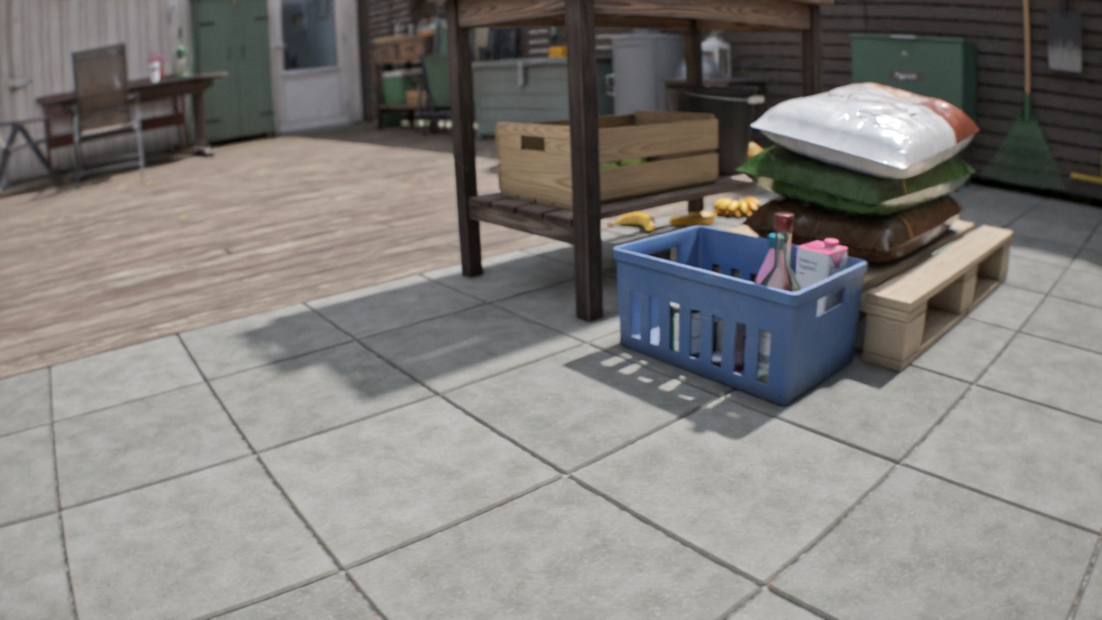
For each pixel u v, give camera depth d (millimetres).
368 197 3240
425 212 2826
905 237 1368
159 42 6607
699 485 937
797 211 1492
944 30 3024
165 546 796
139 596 692
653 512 885
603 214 1612
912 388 1150
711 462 992
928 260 1423
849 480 906
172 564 762
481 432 1115
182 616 671
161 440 1074
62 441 1043
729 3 1688
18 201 4461
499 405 1205
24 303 1859
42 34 5732
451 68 1795
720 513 869
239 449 1058
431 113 5712
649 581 752
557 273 1937
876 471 918
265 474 992
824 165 1426
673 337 1315
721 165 2035
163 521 850
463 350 1445
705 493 917
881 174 1304
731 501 893
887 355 1232
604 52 4994
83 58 4389
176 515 867
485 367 1359
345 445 1079
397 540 843
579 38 1403
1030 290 1593
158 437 1083
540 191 1726
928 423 1026
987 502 796
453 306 1712
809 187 1411
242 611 693
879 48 3086
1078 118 2554
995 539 719
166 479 960
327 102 8056
